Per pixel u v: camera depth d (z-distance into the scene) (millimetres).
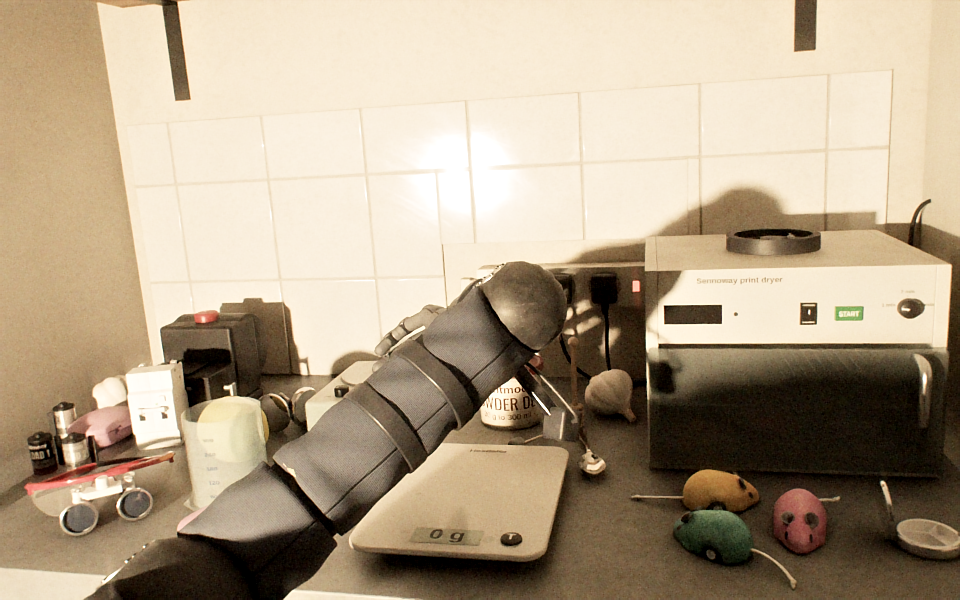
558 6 1000
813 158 969
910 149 948
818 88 951
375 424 504
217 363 1029
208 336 1030
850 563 603
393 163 1085
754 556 621
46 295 1030
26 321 996
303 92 1097
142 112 1156
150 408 911
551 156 1037
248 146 1126
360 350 1158
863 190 964
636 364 1078
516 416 911
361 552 664
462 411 531
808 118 960
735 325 743
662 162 1008
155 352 1241
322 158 1106
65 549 701
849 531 649
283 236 1145
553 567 623
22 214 993
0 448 953
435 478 758
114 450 931
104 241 1141
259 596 464
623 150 1015
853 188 966
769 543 638
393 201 1097
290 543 468
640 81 998
